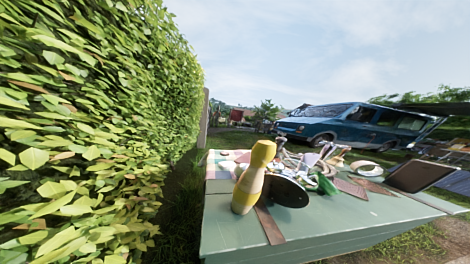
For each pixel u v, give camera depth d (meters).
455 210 0.308
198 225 0.575
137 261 0.363
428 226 0.764
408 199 0.335
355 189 0.348
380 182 0.434
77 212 0.163
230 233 0.172
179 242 0.491
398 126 3.221
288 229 0.191
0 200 0.175
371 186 0.379
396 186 0.398
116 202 0.262
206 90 1.392
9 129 0.174
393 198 0.330
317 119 2.865
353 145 3.295
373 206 0.281
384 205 0.291
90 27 0.221
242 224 0.189
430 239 0.663
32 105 0.234
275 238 0.171
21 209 0.144
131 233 0.299
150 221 0.566
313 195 0.296
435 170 0.334
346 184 0.372
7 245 0.136
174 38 0.546
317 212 0.238
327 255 0.416
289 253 0.276
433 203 0.330
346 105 3.038
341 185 0.364
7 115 0.206
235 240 0.163
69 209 0.158
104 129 0.289
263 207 0.231
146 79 0.430
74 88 0.281
